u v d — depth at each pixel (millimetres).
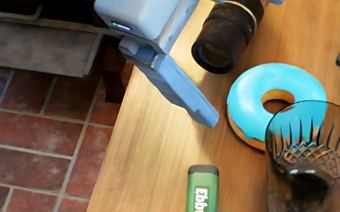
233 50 870
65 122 1970
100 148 1921
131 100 880
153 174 821
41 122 1972
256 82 849
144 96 883
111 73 1948
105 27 1835
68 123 1968
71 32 1834
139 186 813
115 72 1951
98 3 620
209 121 734
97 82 2046
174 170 824
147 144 844
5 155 1914
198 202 774
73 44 1811
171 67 662
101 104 2002
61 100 2013
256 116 817
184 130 854
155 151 839
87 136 1943
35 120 1976
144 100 880
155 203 800
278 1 769
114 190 811
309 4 964
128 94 885
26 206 1826
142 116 867
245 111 822
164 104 876
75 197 1842
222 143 843
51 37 1826
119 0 613
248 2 899
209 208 769
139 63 650
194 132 852
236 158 831
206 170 795
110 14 615
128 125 860
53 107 2000
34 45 1812
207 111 724
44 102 2013
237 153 835
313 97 831
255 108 824
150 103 877
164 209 796
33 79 2056
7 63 1781
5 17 1868
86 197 1839
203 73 901
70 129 1957
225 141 845
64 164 1895
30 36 1829
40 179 1871
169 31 627
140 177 820
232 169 823
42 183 1864
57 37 1825
